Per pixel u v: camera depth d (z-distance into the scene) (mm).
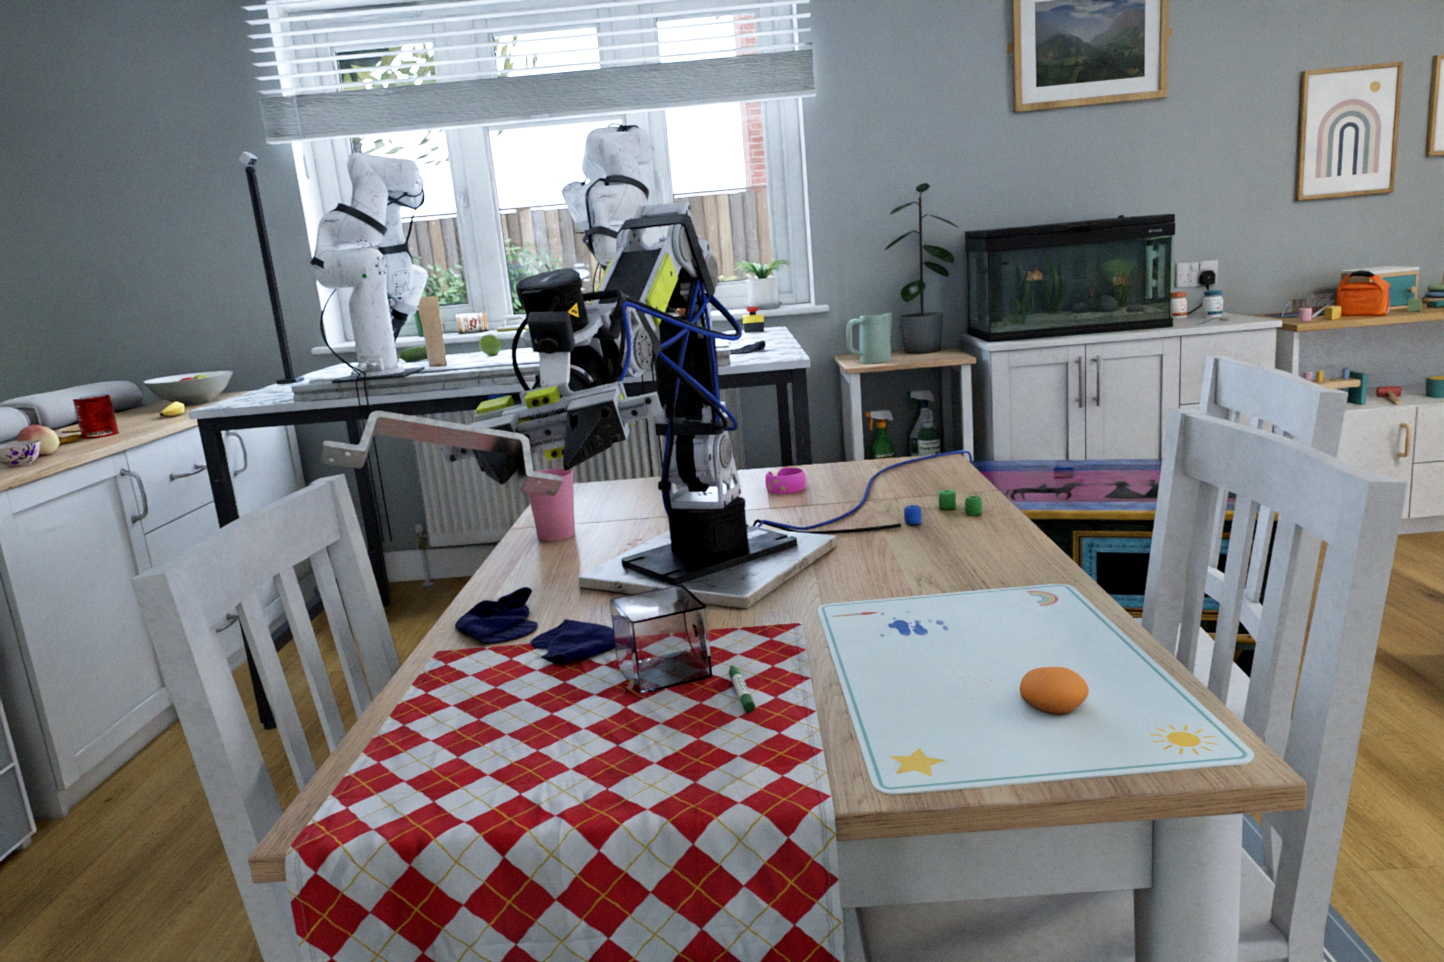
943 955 1019
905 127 3530
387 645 1357
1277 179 3563
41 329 3716
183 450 2925
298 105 3427
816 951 776
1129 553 2521
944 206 3591
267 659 1115
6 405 2967
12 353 3738
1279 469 1069
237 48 3485
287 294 3680
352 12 3364
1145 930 846
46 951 1883
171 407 3046
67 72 3508
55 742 2320
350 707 2819
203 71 3504
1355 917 1677
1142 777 771
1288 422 1433
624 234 1177
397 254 2805
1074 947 1015
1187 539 1288
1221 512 1668
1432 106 3488
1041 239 3258
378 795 839
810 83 3398
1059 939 1028
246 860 999
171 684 957
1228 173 3559
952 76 3490
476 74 3433
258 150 3563
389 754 910
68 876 2119
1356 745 949
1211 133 3528
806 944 774
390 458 3820
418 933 775
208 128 3547
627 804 793
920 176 3568
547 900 767
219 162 3574
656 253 1142
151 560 2732
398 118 3432
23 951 1889
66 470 2427
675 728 911
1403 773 2074
